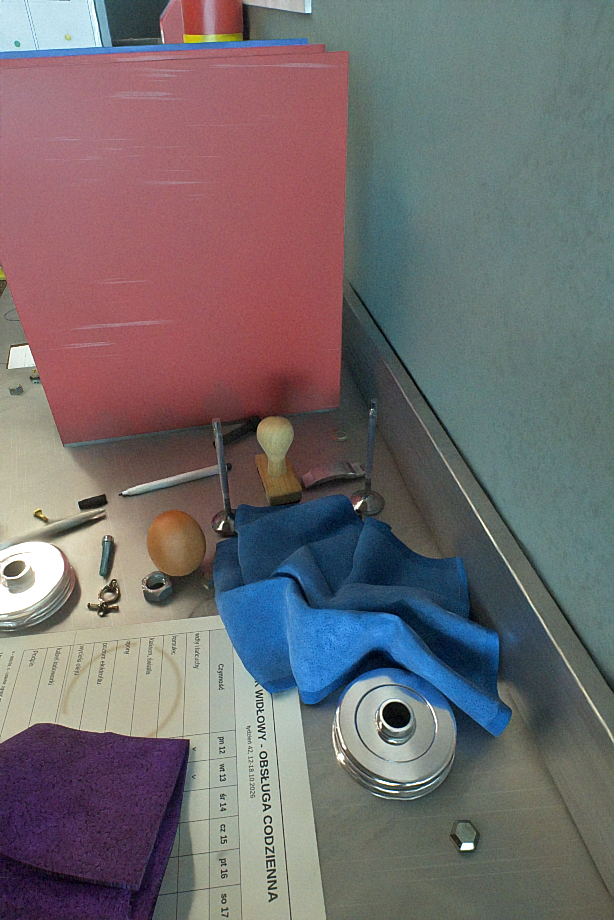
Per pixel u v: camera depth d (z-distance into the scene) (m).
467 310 0.404
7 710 0.372
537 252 0.312
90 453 0.579
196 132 0.441
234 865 0.304
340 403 0.637
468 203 0.382
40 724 0.348
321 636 0.359
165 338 0.537
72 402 0.558
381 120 0.522
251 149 0.455
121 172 0.447
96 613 0.430
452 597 0.428
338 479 0.540
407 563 0.454
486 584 0.387
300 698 0.375
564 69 0.271
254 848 0.309
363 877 0.299
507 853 0.306
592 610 0.306
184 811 0.324
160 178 0.455
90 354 0.532
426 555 0.466
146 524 0.500
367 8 0.519
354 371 0.663
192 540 0.429
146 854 0.287
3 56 0.511
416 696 0.356
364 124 0.571
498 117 0.332
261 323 0.547
